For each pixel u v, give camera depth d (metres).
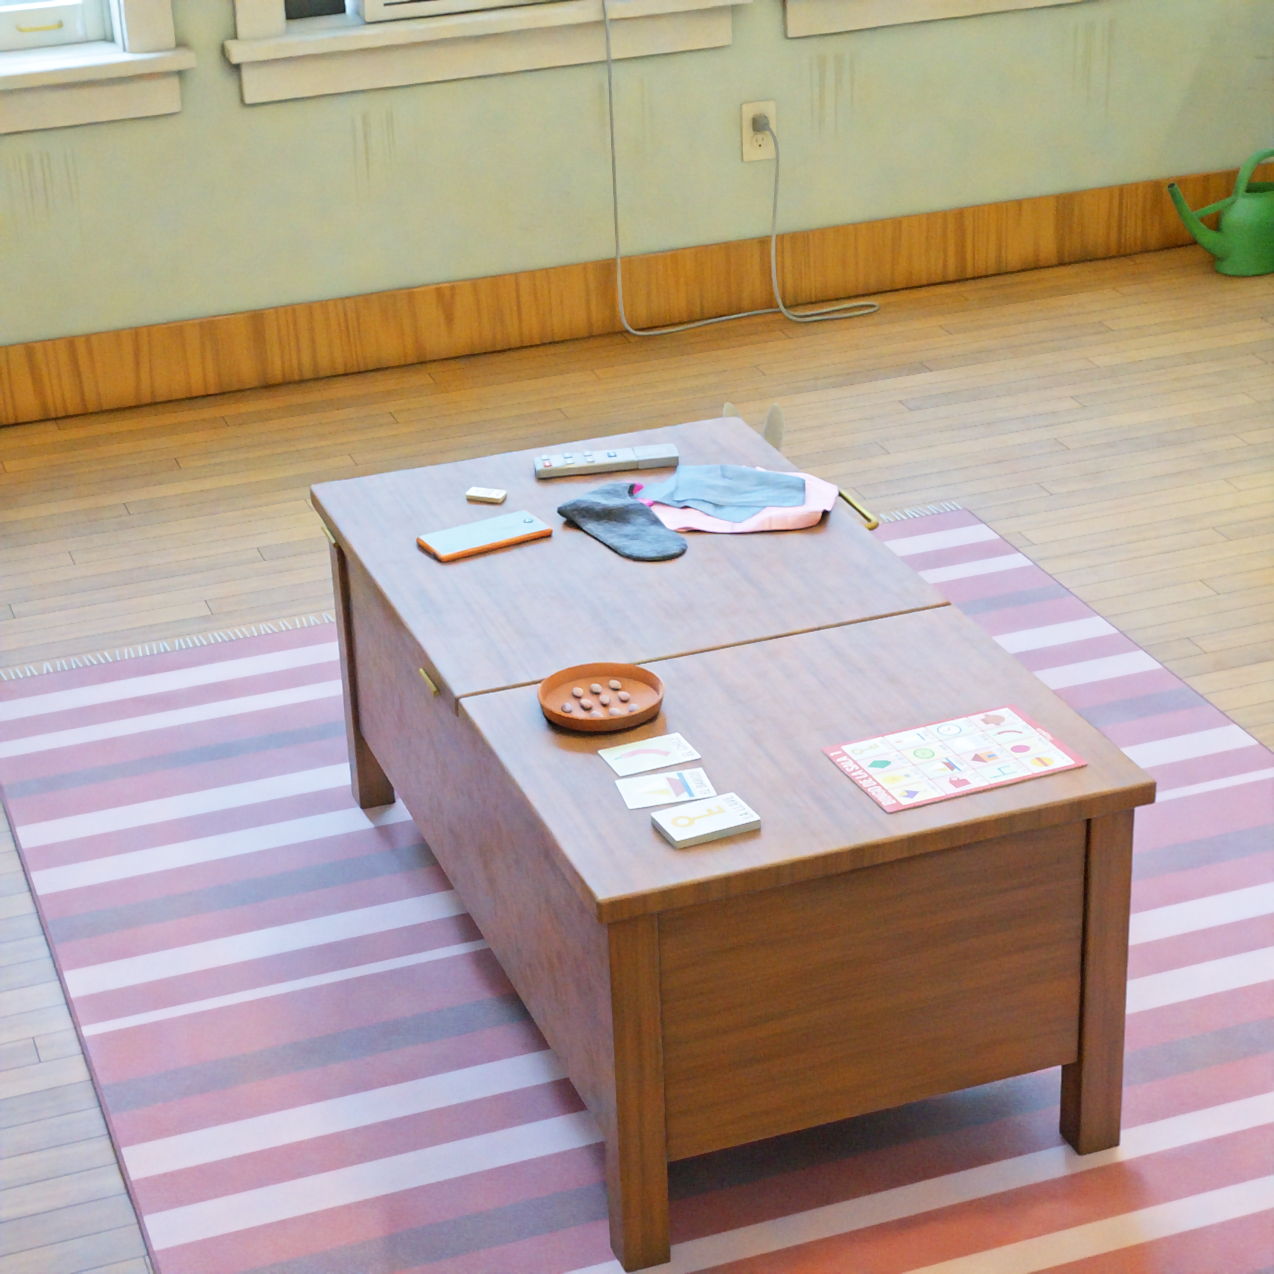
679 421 4.965
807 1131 2.997
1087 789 2.743
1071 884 2.798
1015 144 5.560
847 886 2.703
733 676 3.000
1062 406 4.961
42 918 3.464
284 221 5.105
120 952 3.383
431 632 3.130
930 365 5.180
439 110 5.122
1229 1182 2.889
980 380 5.098
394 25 4.991
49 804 3.733
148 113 4.923
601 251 5.345
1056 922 2.811
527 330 5.342
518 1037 3.182
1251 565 4.308
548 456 3.559
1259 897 3.401
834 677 2.989
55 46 4.935
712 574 3.247
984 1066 2.854
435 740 3.217
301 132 5.050
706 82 5.281
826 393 5.066
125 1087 3.121
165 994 3.293
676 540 3.326
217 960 3.358
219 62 4.949
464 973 3.310
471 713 2.943
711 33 5.226
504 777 2.836
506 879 3.006
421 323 5.261
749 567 3.261
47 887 3.532
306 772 3.789
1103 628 4.109
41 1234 2.894
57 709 3.993
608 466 3.543
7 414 5.056
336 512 3.460
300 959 3.353
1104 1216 2.845
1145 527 4.457
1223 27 5.617
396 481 3.546
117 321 5.072
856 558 3.273
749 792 2.762
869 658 3.028
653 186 5.328
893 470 4.717
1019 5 5.422
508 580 3.253
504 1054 3.152
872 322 5.413
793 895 2.685
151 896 3.502
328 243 5.151
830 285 5.527
